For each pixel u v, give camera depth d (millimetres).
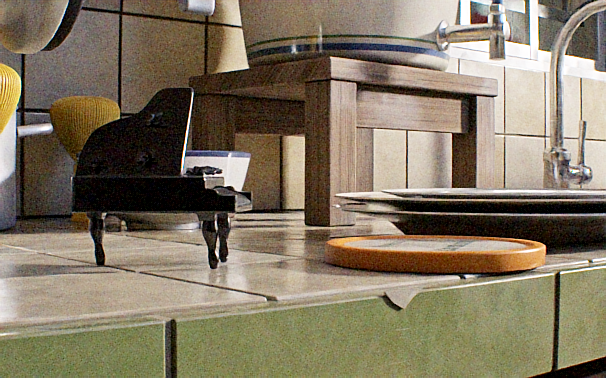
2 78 545
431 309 364
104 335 269
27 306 294
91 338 266
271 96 935
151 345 279
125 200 420
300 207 1084
